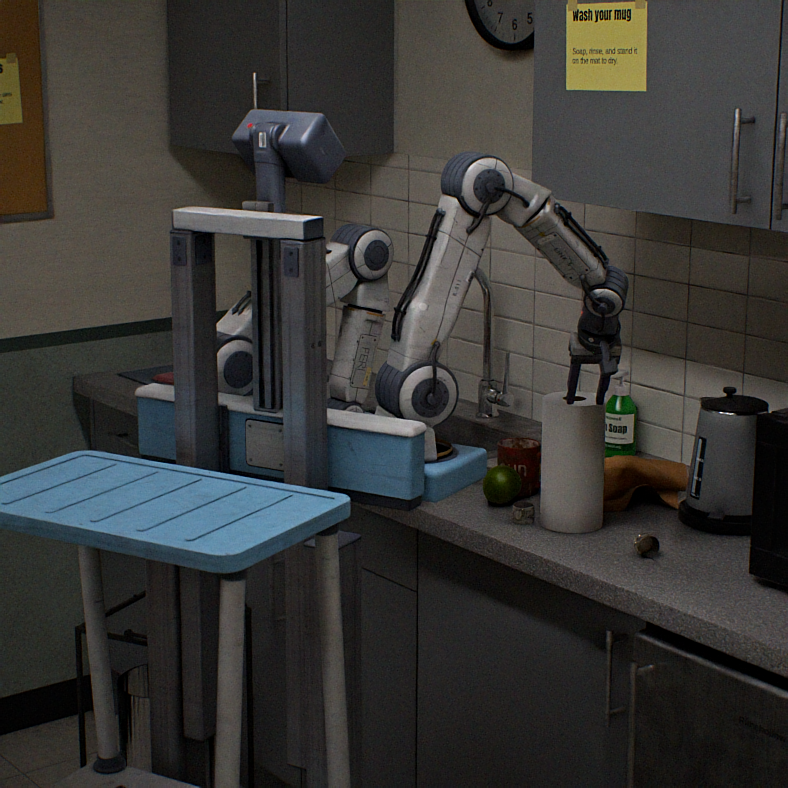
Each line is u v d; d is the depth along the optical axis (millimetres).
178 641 2712
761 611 2630
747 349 3262
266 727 3775
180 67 4163
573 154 3103
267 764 3794
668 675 2675
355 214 4219
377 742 3430
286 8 3802
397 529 3273
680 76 2870
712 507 3008
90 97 4154
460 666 3173
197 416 2612
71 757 4207
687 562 2853
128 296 4319
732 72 2779
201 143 4134
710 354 3339
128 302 4322
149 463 2567
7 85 4006
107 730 2721
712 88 2818
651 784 2742
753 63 2742
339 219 4276
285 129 2536
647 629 2731
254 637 3763
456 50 3839
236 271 4499
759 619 2597
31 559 4292
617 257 3508
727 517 3000
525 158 3704
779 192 2682
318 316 2501
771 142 2735
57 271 4187
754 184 2775
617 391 3445
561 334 3676
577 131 3086
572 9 3052
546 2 3104
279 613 3664
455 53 3843
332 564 2397
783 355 3193
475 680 3142
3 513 2330
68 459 2591
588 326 2762
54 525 2286
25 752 4235
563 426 2961
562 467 2979
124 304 4316
